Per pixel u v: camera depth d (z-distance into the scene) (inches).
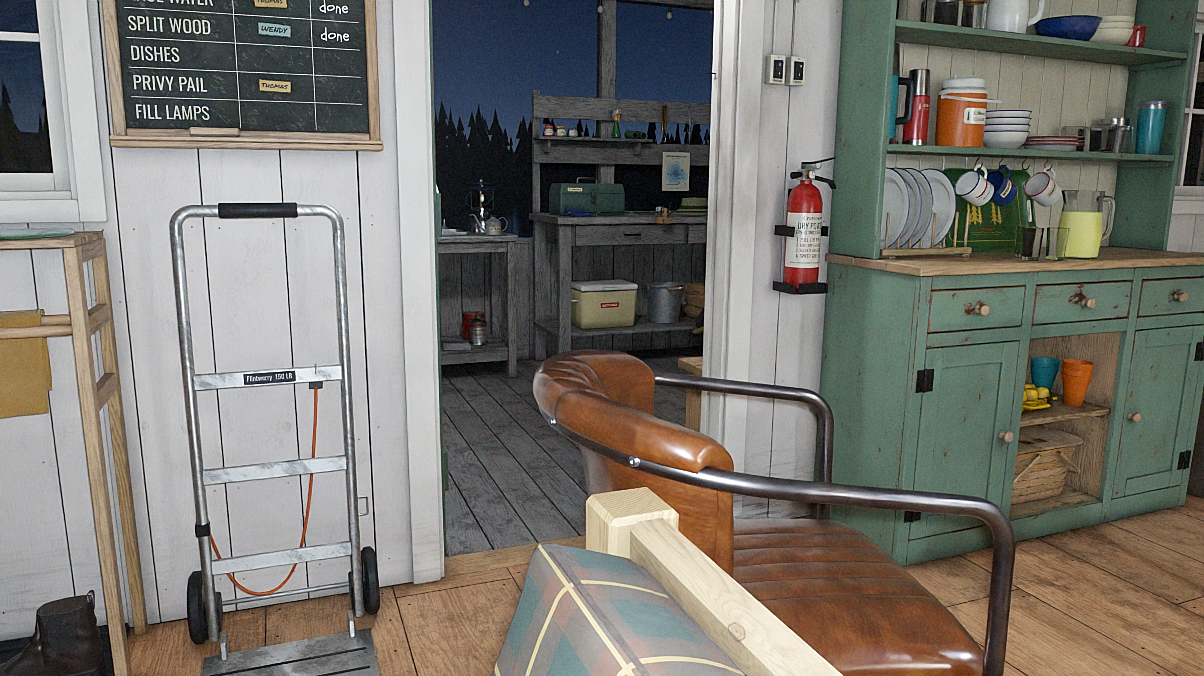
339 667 71.23
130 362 73.18
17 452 71.10
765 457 101.34
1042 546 96.66
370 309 80.26
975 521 94.46
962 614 81.24
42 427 71.49
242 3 70.84
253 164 74.00
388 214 79.24
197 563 78.55
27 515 72.28
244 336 76.40
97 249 67.40
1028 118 98.25
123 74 68.50
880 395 91.70
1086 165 112.24
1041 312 92.22
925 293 85.30
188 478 76.84
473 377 178.19
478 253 187.84
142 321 72.97
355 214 78.09
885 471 91.65
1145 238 111.61
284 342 77.84
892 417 90.06
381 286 80.25
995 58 102.87
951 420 90.41
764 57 91.19
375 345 81.08
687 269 208.70
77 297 61.00
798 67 91.24
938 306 86.30
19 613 73.45
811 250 92.89
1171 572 90.00
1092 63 109.28
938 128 97.72
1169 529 101.42
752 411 99.34
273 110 73.34
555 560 24.76
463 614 80.71
